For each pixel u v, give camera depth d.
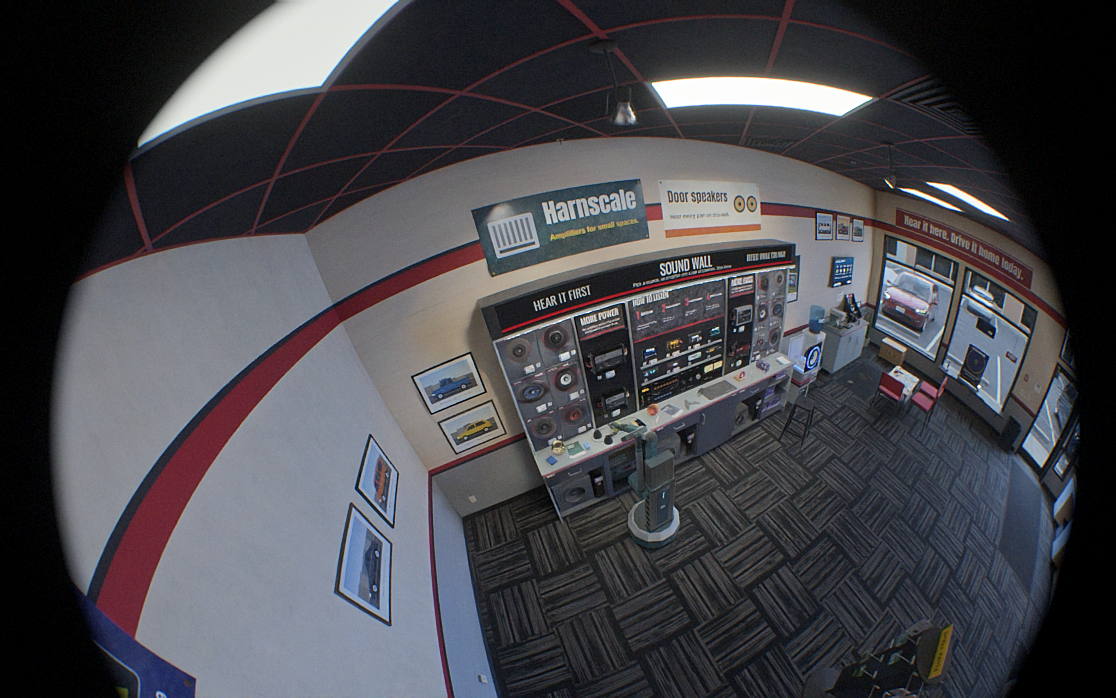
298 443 1.233
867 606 1.735
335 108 0.425
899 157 0.758
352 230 1.735
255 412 0.943
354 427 1.930
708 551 2.854
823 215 2.899
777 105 0.812
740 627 2.166
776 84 0.569
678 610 2.481
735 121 1.302
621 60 0.602
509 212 2.111
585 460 3.095
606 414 3.275
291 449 1.161
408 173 1.529
